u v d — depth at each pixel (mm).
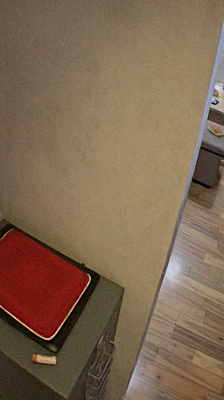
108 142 596
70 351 599
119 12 471
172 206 593
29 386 598
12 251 720
